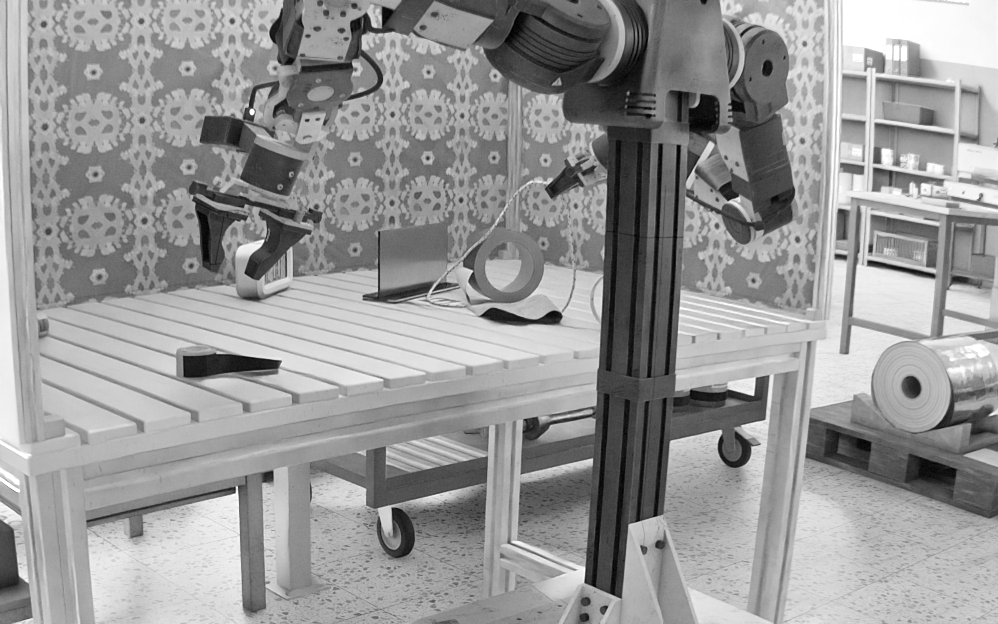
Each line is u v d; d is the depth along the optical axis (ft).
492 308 5.175
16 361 3.305
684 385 5.217
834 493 11.567
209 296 5.922
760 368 5.539
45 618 3.729
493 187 7.153
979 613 8.825
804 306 5.815
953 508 11.265
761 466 12.355
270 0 5.792
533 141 7.001
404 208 6.810
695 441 13.185
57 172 5.477
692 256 6.309
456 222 7.076
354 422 4.170
